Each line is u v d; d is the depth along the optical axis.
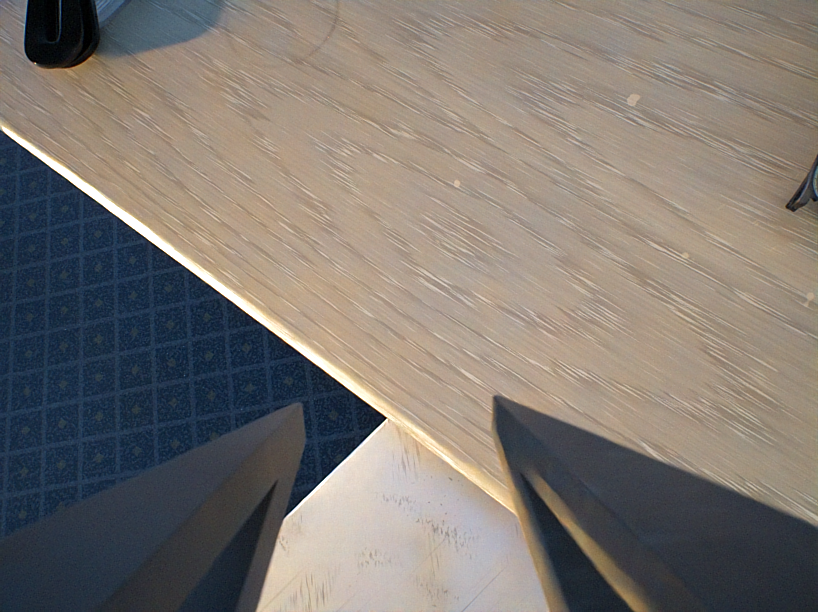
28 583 0.051
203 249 0.252
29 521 1.049
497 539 0.314
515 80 0.249
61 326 1.146
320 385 1.027
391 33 0.266
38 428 1.095
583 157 0.234
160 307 1.121
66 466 1.066
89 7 0.292
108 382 1.097
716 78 0.234
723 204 0.220
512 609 0.304
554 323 0.219
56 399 1.105
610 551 0.062
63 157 0.278
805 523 0.056
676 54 0.240
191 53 0.282
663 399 0.205
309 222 0.247
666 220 0.222
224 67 0.277
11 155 1.282
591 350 0.214
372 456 0.337
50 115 0.287
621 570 0.060
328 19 0.274
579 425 0.207
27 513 1.054
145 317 1.121
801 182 0.217
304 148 0.258
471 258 0.231
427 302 0.229
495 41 0.256
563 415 0.209
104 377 1.101
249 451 0.084
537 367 0.215
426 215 0.239
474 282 0.228
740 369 0.204
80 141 0.279
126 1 0.296
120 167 0.271
